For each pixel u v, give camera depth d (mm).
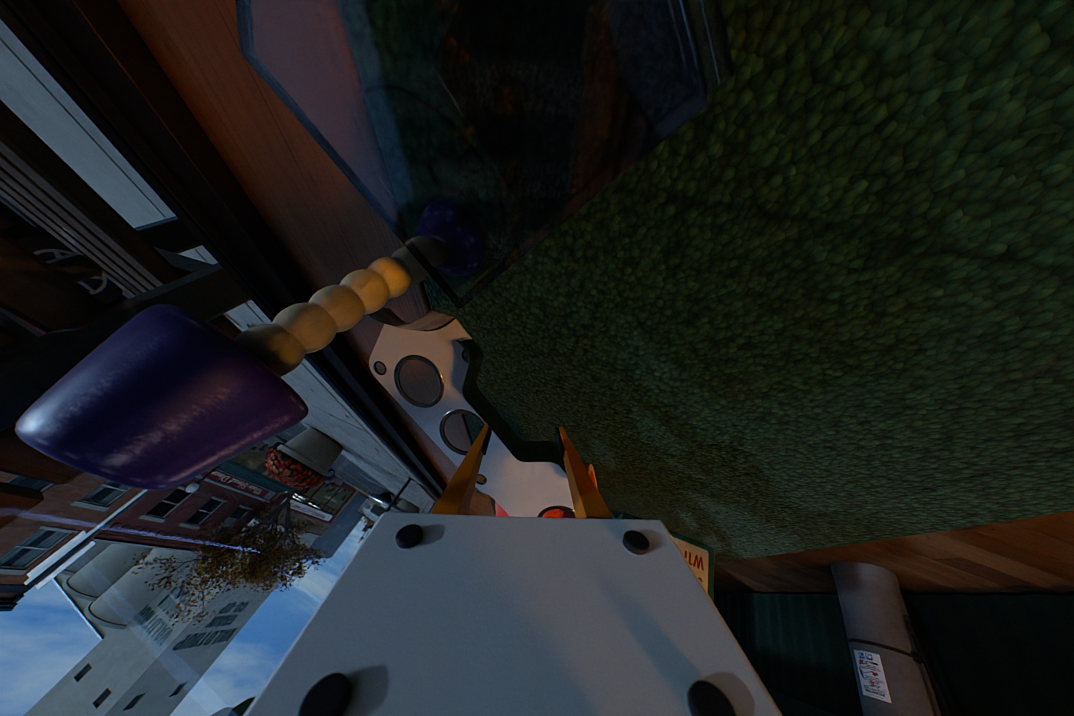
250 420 69
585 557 57
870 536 190
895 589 1016
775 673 1496
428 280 183
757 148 79
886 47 58
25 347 290
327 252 203
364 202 155
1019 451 107
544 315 165
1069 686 669
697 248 106
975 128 60
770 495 204
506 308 173
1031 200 64
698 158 86
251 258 224
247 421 69
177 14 114
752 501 219
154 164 172
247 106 136
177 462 61
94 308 337
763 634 1672
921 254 80
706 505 255
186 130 156
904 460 134
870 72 61
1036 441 102
